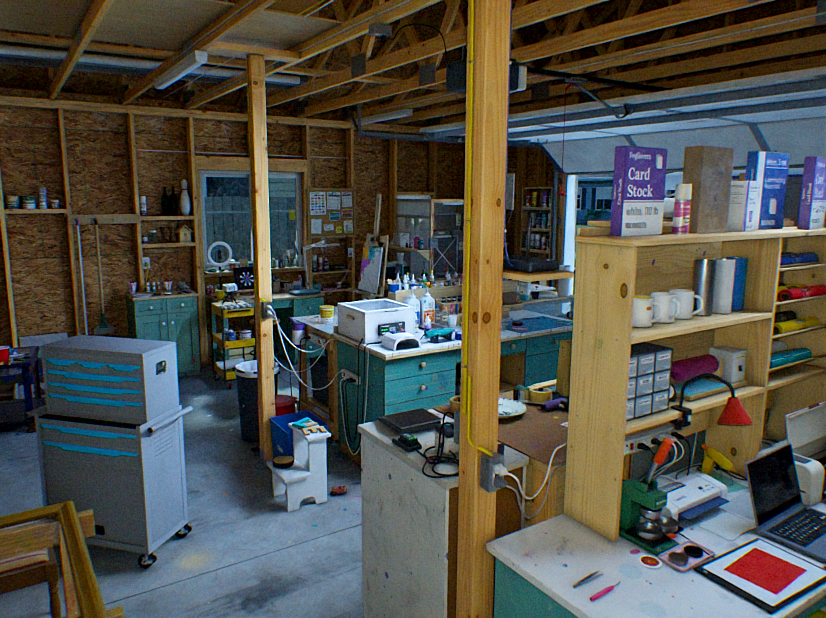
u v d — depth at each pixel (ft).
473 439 6.394
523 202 26.011
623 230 6.619
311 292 22.604
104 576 10.080
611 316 6.400
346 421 14.608
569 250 25.022
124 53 14.031
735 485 7.931
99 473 10.259
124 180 20.778
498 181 6.030
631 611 5.523
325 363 17.095
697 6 9.929
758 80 11.420
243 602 9.454
